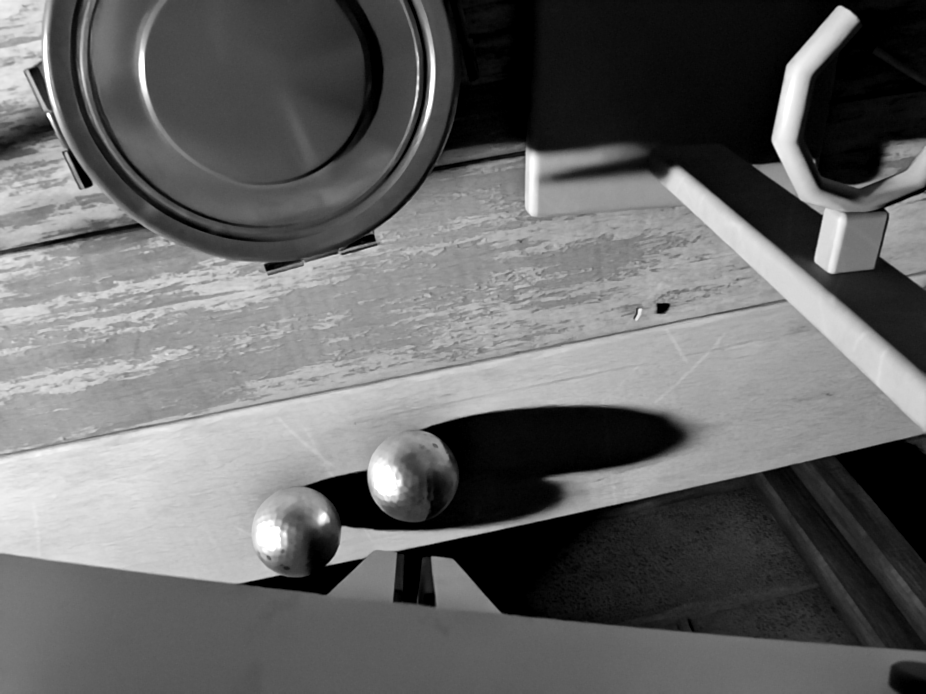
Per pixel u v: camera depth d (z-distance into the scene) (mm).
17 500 380
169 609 64
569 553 1139
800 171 206
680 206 353
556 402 398
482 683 56
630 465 428
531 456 414
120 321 341
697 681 62
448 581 171
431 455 365
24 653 51
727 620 1008
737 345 397
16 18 275
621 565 1108
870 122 346
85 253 323
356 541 426
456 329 369
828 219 220
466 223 342
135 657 53
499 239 348
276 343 358
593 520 1187
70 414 361
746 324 391
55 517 388
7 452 366
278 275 341
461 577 176
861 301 209
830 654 72
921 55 332
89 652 53
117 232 322
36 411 357
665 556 1110
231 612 65
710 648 70
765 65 313
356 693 52
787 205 266
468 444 403
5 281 324
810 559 1037
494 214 342
